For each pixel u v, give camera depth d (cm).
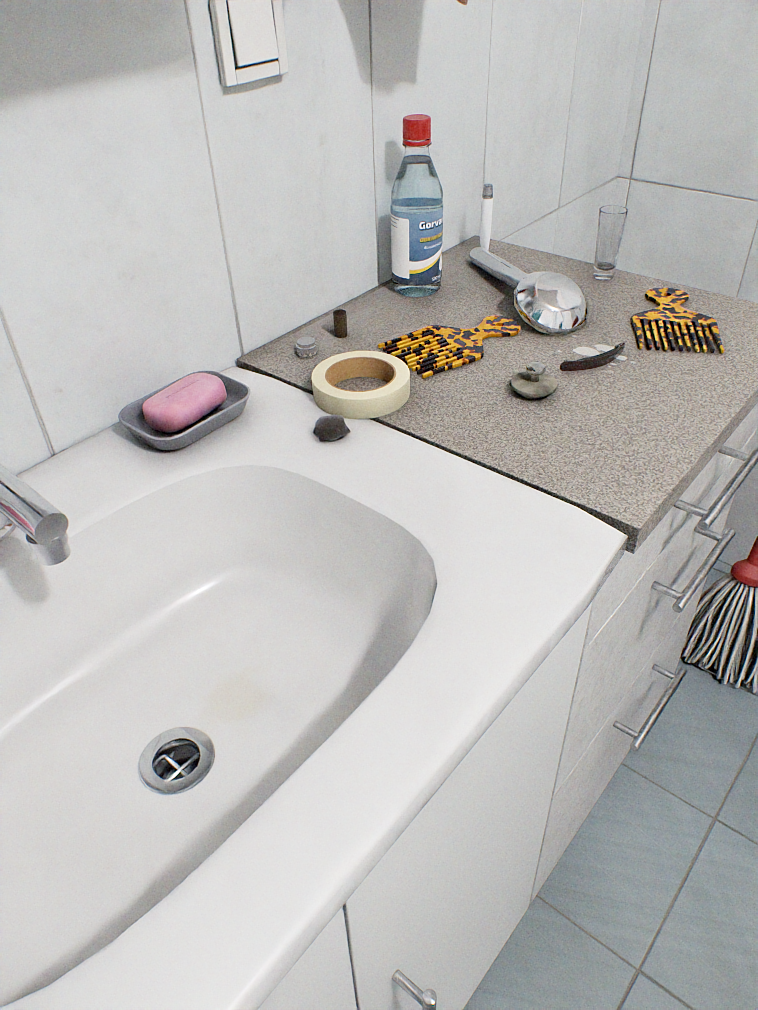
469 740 49.2
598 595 71.3
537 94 116.9
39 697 66.5
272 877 41.8
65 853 56.9
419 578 64.7
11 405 69.7
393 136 95.4
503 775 69.7
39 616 65.4
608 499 66.4
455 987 91.0
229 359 88.4
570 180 135.6
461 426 76.1
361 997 61.6
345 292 99.8
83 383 74.6
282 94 79.8
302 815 44.5
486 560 60.9
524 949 115.6
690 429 74.4
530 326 92.9
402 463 71.5
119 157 68.6
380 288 103.2
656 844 127.6
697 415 76.3
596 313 95.1
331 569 73.6
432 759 47.1
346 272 98.5
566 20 115.3
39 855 56.8
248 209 82.1
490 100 108.2
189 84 71.1
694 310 94.9
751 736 143.0
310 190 88.1
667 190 145.2
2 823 58.8
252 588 76.9
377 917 56.8
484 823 71.1
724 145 135.1
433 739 48.2
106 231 70.3
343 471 70.8
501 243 114.8
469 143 108.3
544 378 80.2
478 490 68.0
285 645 71.8
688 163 140.4
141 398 77.7
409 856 57.1
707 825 129.9
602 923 118.2
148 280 75.9
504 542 62.5
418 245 95.8
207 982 37.8
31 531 52.5
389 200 99.6
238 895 41.1
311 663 70.0
